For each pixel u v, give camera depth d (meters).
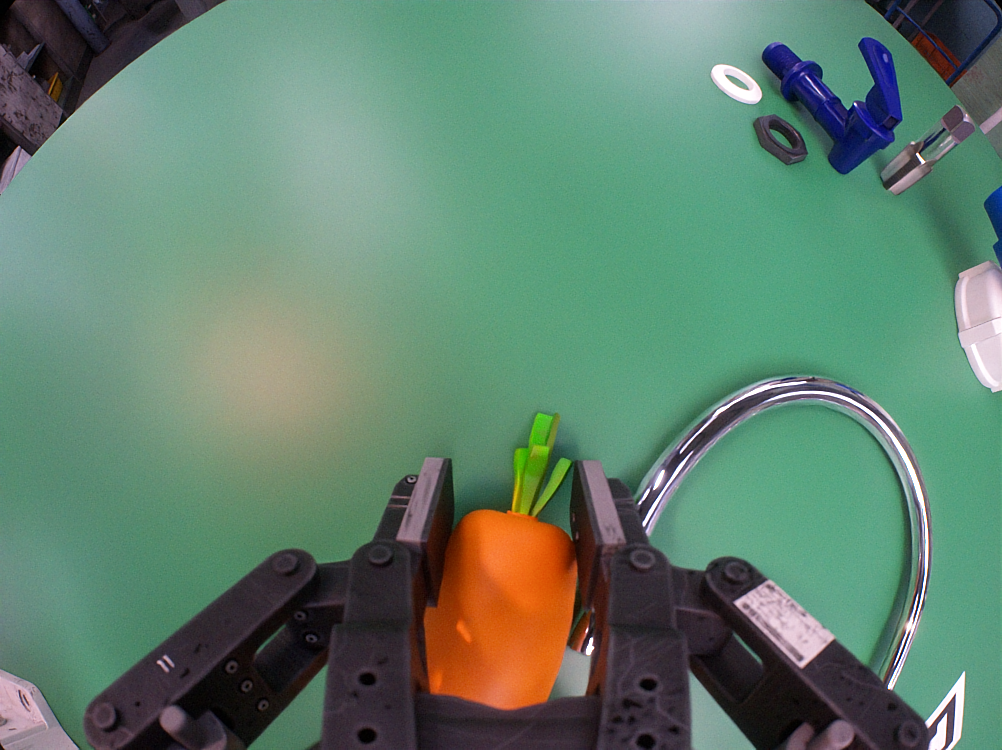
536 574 0.093
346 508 0.130
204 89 0.172
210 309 0.143
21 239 0.154
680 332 0.144
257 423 0.135
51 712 0.090
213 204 0.153
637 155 0.160
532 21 0.180
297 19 0.184
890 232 0.161
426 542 0.082
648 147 0.161
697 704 0.117
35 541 0.117
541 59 0.172
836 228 0.158
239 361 0.139
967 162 0.191
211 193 0.154
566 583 0.098
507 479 0.133
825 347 0.145
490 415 0.137
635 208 0.154
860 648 0.118
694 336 0.144
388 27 0.179
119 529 0.123
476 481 0.133
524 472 0.115
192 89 0.173
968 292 0.144
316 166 0.156
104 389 0.135
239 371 0.138
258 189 0.154
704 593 0.068
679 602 0.069
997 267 0.125
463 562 0.097
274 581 0.066
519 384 0.139
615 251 0.150
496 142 0.159
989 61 0.259
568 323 0.144
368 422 0.136
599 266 0.148
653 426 0.137
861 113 0.127
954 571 0.123
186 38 0.189
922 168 0.137
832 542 0.129
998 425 0.140
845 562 0.127
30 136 0.765
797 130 0.163
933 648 0.114
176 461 0.131
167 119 0.168
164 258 0.148
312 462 0.133
